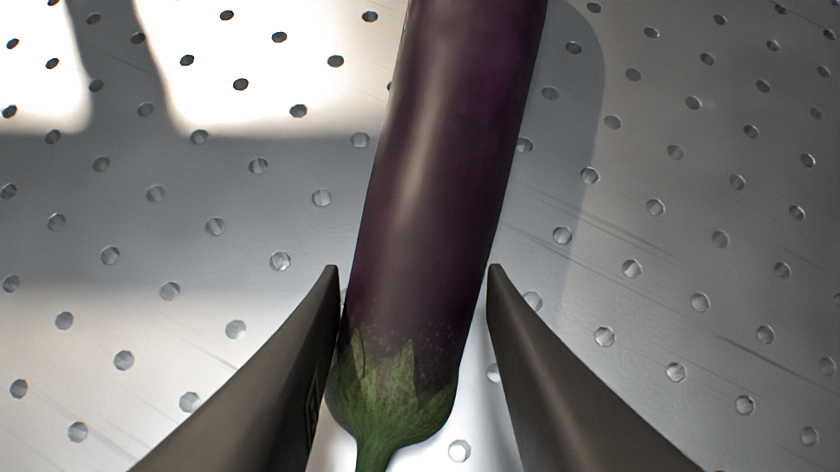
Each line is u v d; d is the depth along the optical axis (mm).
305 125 221
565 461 83
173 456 80
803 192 219
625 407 93
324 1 245
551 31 244
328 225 206
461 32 187
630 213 212
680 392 187
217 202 207
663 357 192
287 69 231
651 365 191
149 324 189
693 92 235
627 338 194
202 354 186
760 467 178
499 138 181
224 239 202
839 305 207
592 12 257
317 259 201
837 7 263
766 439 182
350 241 204
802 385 189
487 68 184
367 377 145
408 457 177
